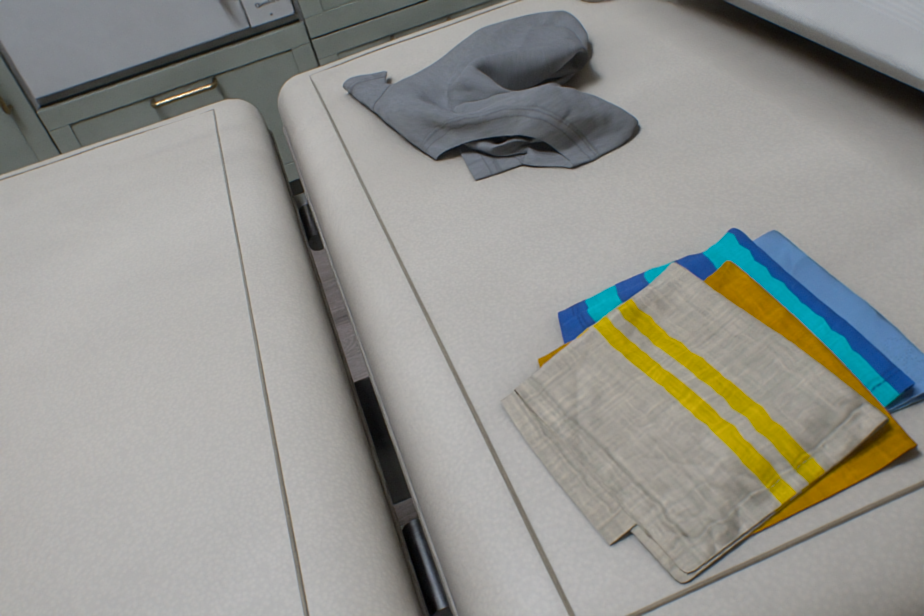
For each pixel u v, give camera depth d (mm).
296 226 619
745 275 388
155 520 381
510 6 798
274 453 399
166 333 497
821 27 516
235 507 377
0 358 514
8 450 442
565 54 602
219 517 374
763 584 295
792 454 322
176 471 403
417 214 541
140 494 396
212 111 769
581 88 622
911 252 405
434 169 580
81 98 1673
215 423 425
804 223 441
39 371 493
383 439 602
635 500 323
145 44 1651
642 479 328
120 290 548
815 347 351
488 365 412
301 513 368
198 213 612
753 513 311
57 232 635
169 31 1652
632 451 339
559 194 518
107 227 624
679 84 592
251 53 1730
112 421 442
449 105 608
